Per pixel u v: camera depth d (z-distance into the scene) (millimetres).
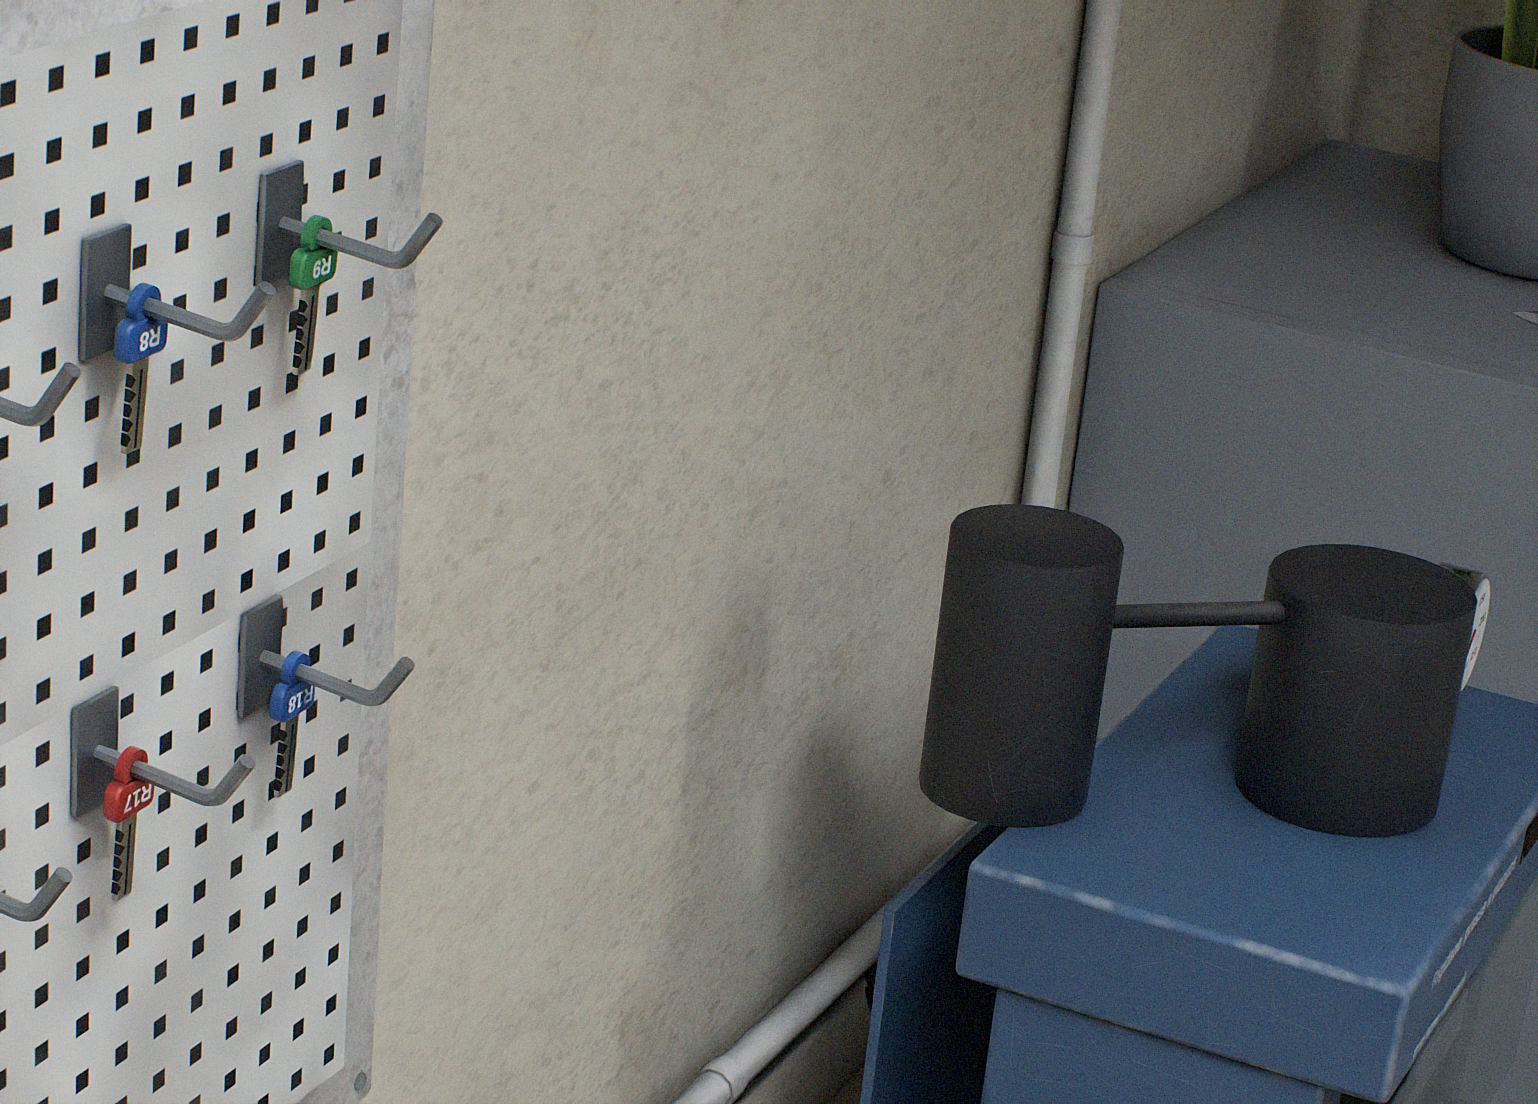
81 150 1044
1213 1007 1535
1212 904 1549
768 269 1591
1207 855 1594
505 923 1516
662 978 1701
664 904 1678
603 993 1638
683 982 1728
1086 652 1575
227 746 1223
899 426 1799
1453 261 2164
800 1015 1839
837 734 1836
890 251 1723
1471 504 1980
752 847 1766
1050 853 1580
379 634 1306
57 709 1116
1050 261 1950
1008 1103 1605
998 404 1932
